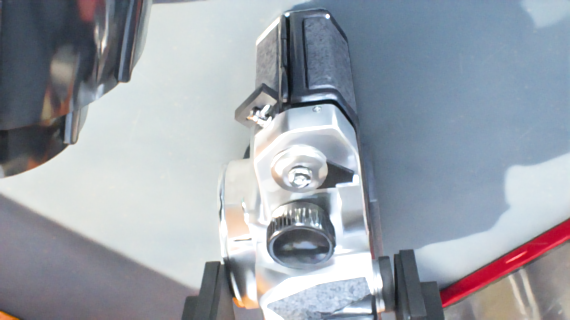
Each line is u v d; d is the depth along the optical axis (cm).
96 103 30.1
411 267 26.2
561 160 32.4
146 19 20.6
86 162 32.2
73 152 31.8
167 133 31.2
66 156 31.9
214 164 32.3
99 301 38.5
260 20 27.7
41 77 17.6
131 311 39.1
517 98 30.2
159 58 28.7
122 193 33.4
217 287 26.4
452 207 34.2
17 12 16.0
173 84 29.5
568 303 37.6
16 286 37.7
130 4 18.6
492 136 31.5
